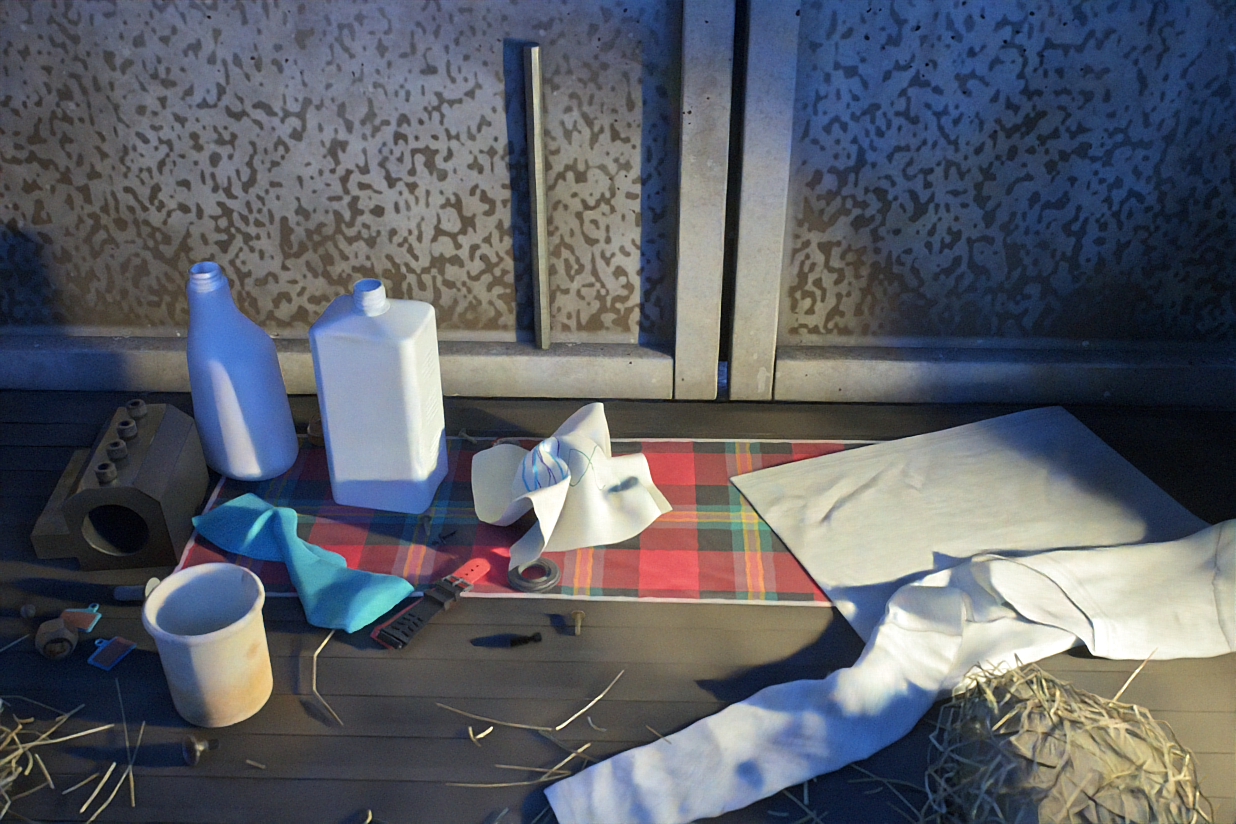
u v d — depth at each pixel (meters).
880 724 0.925
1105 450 1.227
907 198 1.228
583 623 1.025
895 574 1.071
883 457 1.215
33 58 1.175
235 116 1.200
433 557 1.092
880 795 0.882
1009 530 1.122
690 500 1.161
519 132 1.202
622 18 1.142
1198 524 1.128
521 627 1.023
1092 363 1.291
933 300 1.286
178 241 1.271
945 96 1.174
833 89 1.173
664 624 1.024
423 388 1.088
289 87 1.184
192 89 1.186
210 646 0.886
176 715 0.943
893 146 1.201
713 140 1.170
